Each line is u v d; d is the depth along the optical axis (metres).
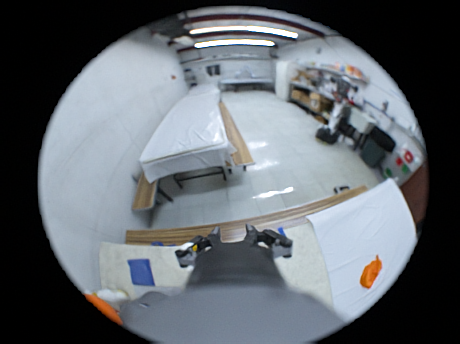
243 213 1.334
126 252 0.452
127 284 0.327
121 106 0.896
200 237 0.165
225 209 1.381
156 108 1.818
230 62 3.940
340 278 0.298
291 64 2.329
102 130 0.688
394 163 1.113
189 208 1.419
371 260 0.287
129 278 0.355
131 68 0.796
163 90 2.053
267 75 4.700
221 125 1.134
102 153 0.722
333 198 0.868
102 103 0.588
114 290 0.238
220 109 2.226
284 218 0.829
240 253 0.077
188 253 0.127
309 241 0.455
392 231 0.322
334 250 0.398
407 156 0.665
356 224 0.444
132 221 1.007
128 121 1.084
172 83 2.592
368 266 0.266
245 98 4.063
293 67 2.422
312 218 0.519
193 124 1.218
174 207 1.439
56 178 0.237
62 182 0.292
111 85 0.605
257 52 3.497
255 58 3.792
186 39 1.133
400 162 0.864
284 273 0.384
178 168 1.042
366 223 0.428
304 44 1.591
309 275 0.355
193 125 1.202
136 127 1.268
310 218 0.524
